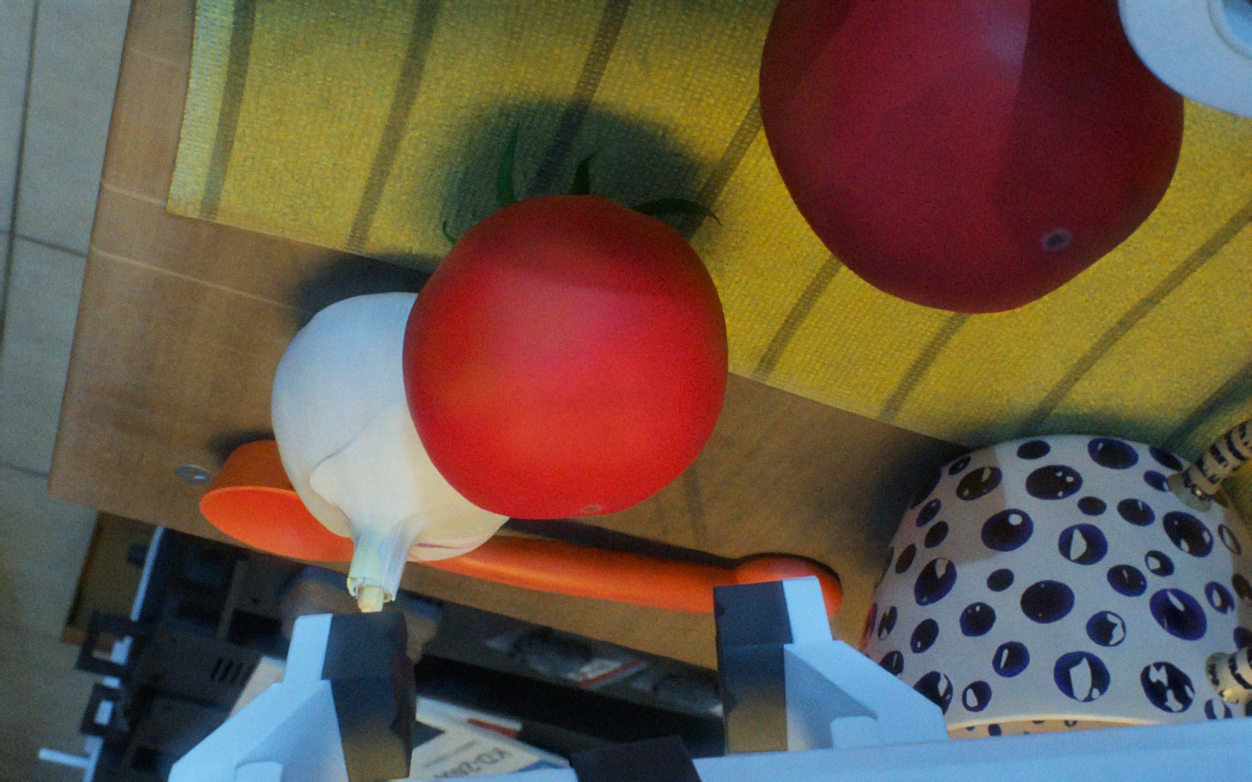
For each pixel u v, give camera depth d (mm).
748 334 394
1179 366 385
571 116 343
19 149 1726
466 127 348
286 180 368
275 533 470
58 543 2417
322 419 371
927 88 246
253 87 346
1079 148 246
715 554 481
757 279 377
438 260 385
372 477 369
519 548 465
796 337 392
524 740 1537
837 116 254
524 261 316
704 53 325
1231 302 366
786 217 360
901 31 247
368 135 353
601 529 477
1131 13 205
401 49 332
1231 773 194
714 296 330
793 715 239
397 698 240
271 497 473
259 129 356
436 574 510
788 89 262
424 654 1488
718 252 371
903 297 273
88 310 419
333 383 369
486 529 384
